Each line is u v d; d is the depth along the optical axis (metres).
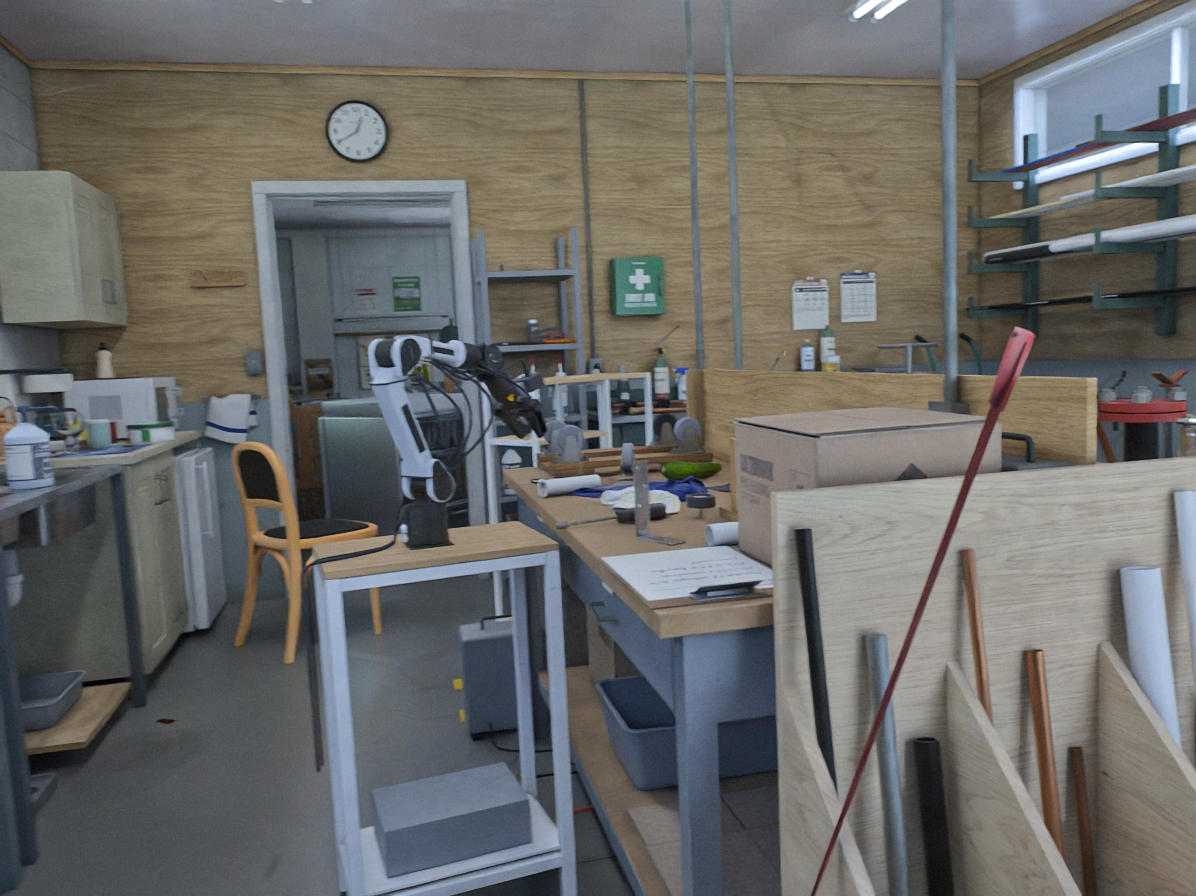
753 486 1.439
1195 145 3.973
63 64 4.277
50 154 4.313
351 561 1.797
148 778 2.710
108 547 3.304
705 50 4.578
